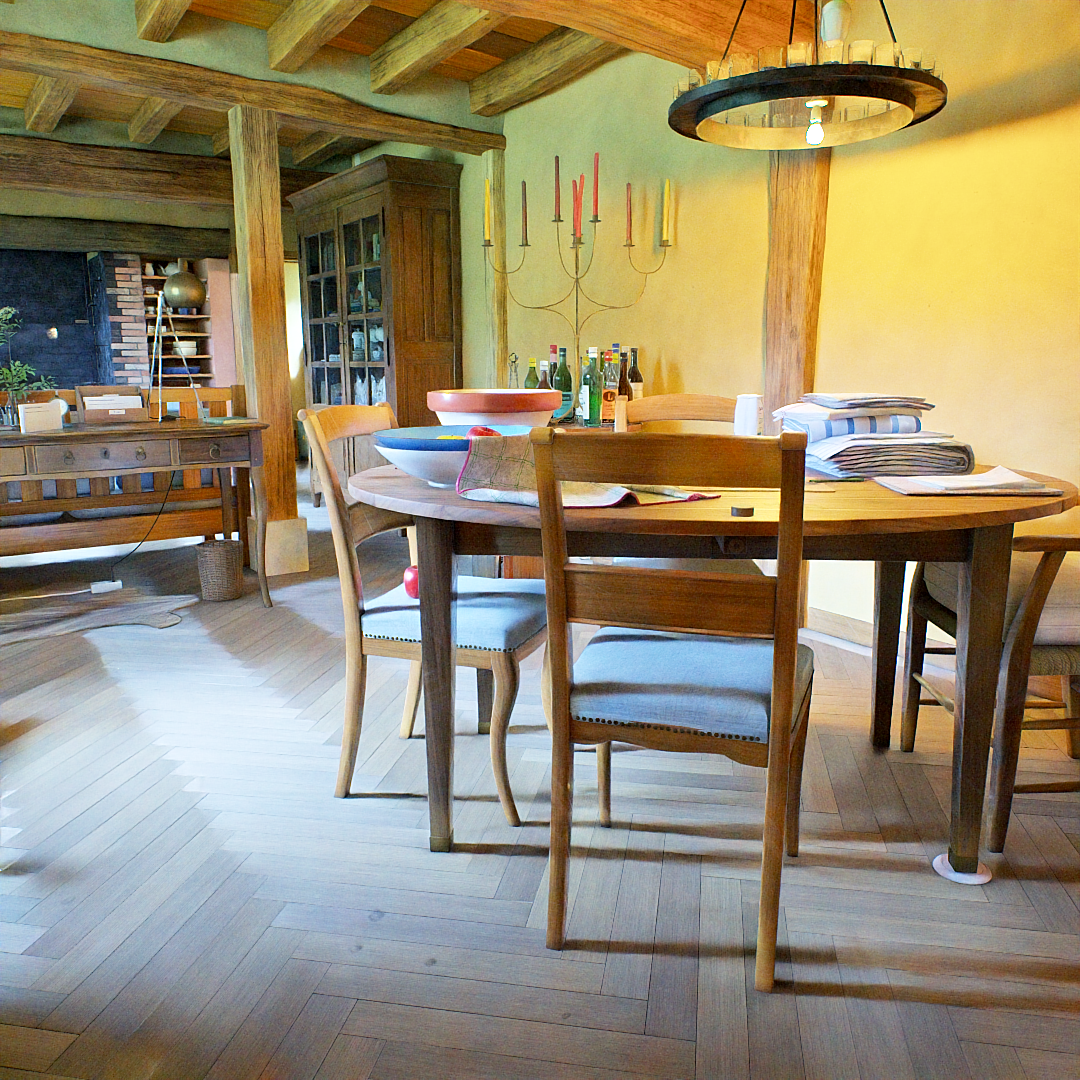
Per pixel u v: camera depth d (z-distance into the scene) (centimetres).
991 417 282.3
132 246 762.7
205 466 362.0
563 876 159.8
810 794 216.9
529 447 175.0
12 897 176.5
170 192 575.0
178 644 335.2
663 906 172.5
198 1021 143.0
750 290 355.8
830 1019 142.7
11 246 718.2
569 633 154.9
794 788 182.5
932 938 162.6
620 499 159.6
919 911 170.6
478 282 519.7
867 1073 131.9
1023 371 272.6
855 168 311.6
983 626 172.1
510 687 195.3
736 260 359.9
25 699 280.9
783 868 185.3
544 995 148.4
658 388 405.6
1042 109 259.9
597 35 297.4
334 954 159.0
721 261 366.5
